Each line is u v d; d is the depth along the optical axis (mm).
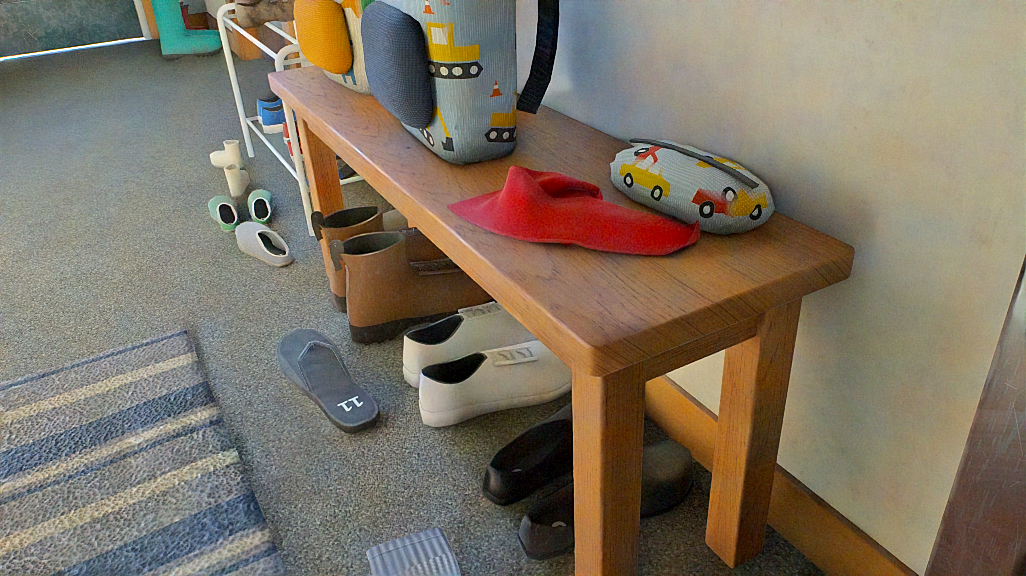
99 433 1191
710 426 1027
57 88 3076
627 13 952
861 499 836
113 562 971
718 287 670
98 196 2056
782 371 792
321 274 1613
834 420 838
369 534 996
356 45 1199
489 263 732
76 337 1449
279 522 1022
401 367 1311
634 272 701
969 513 364
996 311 639
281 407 1234
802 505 907
